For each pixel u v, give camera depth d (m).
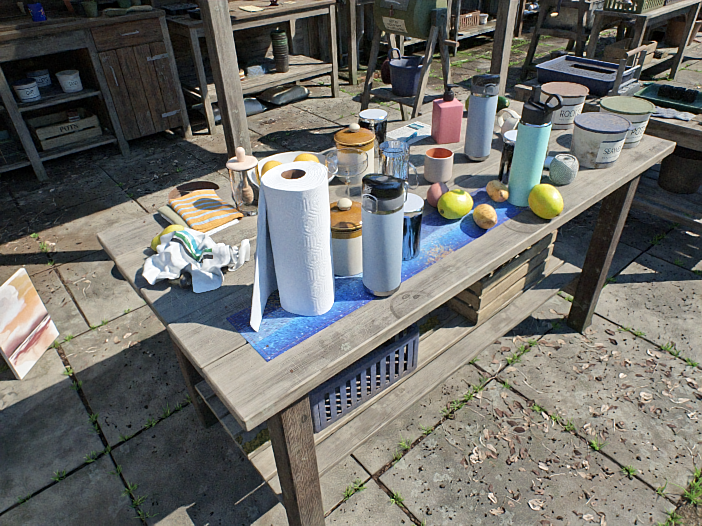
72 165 3.528
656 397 1.733
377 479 1.531
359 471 1.549
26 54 2.977
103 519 1.457
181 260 1.092
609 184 1.378
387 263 0.962
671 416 1.668
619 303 2.134
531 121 1.166
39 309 1.987
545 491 1.475
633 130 1.524
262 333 0.947
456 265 1.100
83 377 1.907
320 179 0.847
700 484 1.477
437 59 5.493
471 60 5.384
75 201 3.086
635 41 3.820
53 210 3.002
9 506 1.501
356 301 1.012
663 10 3.821
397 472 1.542
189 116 4.272
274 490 1.258
